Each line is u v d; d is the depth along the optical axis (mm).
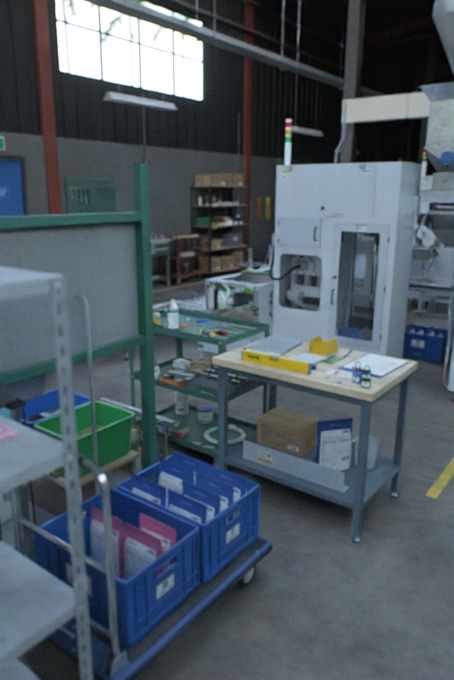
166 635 1863
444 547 2626
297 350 3081
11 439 1413
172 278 10511
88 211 8665
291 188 4822
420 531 2750
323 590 2339
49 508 2935
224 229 11564
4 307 2007
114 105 8804
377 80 16418
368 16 13598
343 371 2724
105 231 2325
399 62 17519
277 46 12114
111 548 1620
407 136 19055
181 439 3388
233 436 3516
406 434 3852
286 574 2436
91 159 8582
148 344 2571
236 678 1914
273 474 2896
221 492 2251
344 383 2552
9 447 1369
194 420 3759
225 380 2966
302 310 5001
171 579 1931
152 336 2584
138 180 2383
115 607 1676
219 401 3008
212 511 2164
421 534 2726
